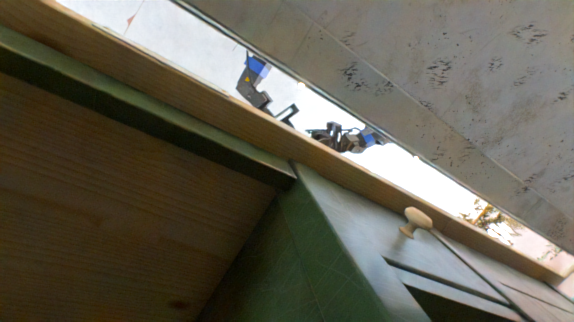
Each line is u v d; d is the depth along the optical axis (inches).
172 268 14.07
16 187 10.74
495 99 8.99
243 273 12.89
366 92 6.52
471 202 195.50
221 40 109.42
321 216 8.57
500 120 9.41
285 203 11.13
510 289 14.00
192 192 12.50
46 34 8.95
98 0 106.03
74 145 10.55
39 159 10.49
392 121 7.02
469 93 8.66
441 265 10.80
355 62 6.15
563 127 10.21
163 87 10.38
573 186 11.86
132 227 12.58
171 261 13.87
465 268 12.49
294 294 8.82
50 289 13.00
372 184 14.63
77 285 13.24
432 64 7.95
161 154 11.45
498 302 10.91
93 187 11.40
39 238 11.82
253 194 13.26
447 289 8.95
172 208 12.62
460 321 9.06
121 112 8.62
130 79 10.02
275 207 12.87
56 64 8.05
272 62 6.95
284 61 5.81
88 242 12.41
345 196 12.37
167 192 12.23
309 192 9.86
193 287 14.92
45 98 9.69
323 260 7.60
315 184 10.99
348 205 11.29
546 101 9.50
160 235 13.08
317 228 8.48
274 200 13.30
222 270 14.86
